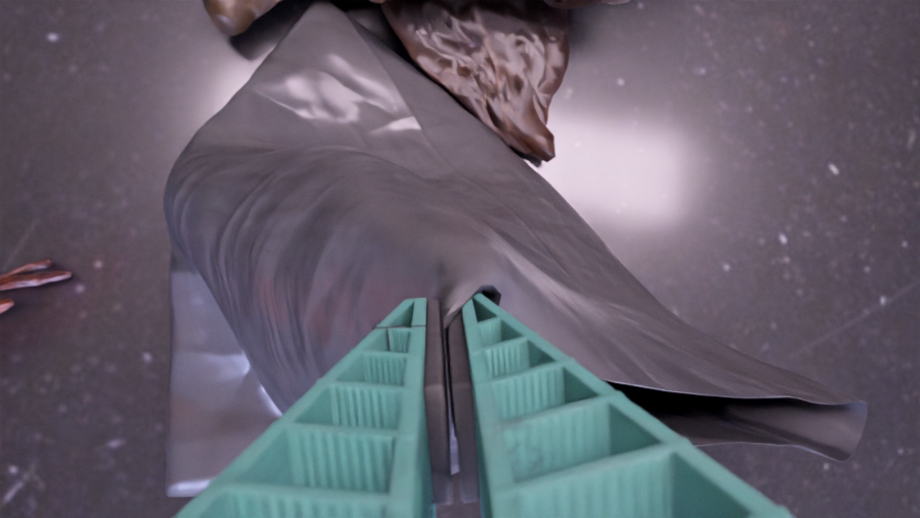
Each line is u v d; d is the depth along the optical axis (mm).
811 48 348
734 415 281
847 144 349
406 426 54
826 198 347
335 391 65
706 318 339
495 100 313
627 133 337
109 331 309
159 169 313
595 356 121
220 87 317
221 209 211
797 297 344
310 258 151
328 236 147
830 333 345
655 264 336
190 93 315
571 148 333
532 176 294
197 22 316
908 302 350
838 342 346
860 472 345
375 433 53
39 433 305
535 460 54
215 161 243
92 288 309
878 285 349
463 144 297
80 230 309
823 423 275
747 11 345
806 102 347
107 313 309
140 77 313
